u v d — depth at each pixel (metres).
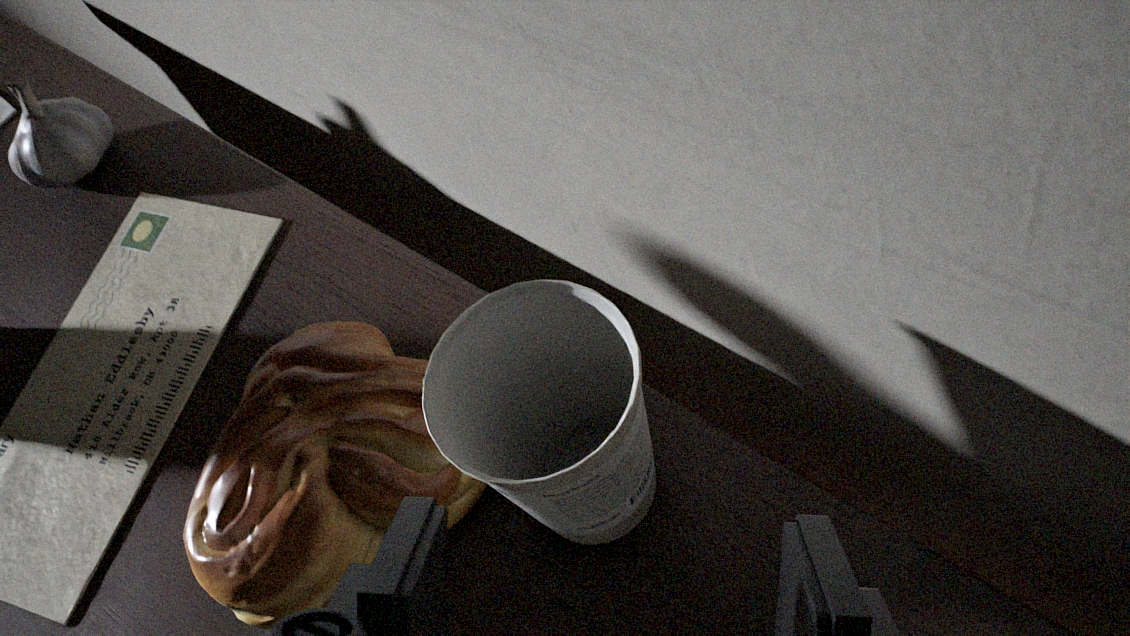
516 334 0.511
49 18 1.006
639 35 0.416
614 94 0.463
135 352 0.670
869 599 0.189
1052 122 0.317
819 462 0.660
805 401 0.598
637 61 0.431
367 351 0.590
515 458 0.545
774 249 0.483
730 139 0.434
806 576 0.180
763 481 0.542
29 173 0.723
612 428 0.568
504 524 0.564
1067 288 0.374
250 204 0.705
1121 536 0.492
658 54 0.418
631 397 0.458
